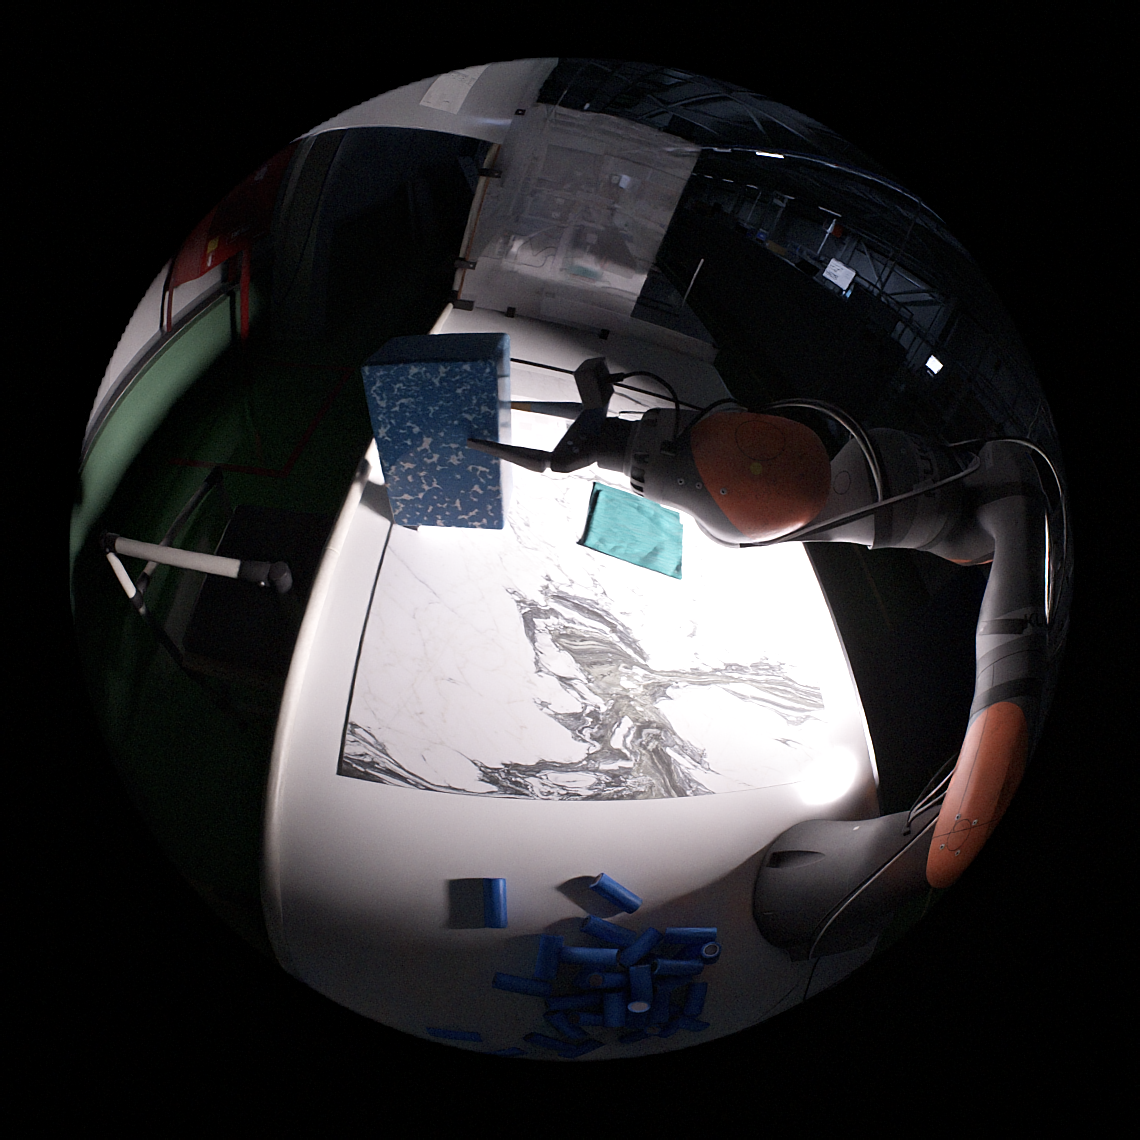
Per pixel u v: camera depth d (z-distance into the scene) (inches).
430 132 148.52
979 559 16.31
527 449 17.67
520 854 17.82
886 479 14.65
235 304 74.05
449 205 245.63
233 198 33.15
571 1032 10.62
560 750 21.68
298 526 42.09
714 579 32.61
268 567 21.02
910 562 124.95
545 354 47.69
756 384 171.25
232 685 48.28
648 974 13.33
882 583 109.80
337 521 24.93
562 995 12.77
